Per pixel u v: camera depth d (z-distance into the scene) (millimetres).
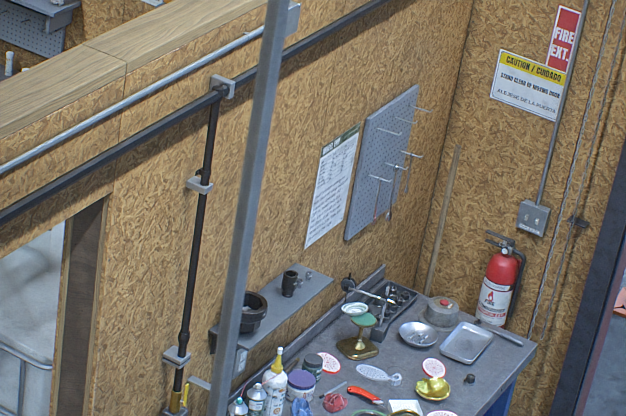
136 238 4578
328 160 5611
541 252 6597
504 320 6695
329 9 5170
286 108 5156
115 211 4413
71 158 4107
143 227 4591
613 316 8295
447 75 6380
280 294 5492
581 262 6520
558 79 6277
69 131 4019
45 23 7417
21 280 5129
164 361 5010
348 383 5855
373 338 6113
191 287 4873
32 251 5288
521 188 6536
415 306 6377
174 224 4756
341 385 5826
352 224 5993
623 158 6169
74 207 4209
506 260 6568
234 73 4745
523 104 6392
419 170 6493
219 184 4926
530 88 6351
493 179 6585
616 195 6240
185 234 4845
